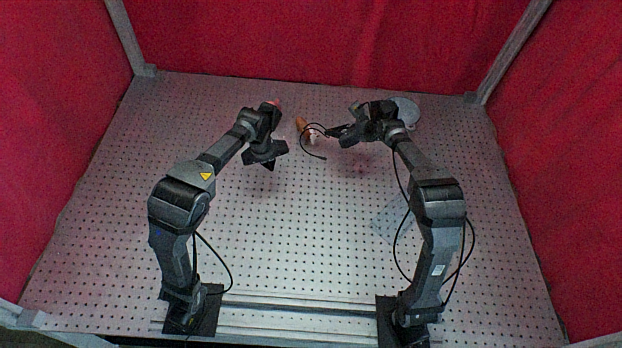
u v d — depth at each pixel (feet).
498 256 3.496
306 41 4.278
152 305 3.033
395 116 3.124
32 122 3.006
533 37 3.885
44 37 3.057
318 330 2.907
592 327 2.874
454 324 3.099
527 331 3.106
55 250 3.256
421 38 4.151
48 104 3.170
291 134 4.242
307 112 4.470
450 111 4.642
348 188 3.846
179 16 4.106
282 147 3.161
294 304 3.013
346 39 4.211
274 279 3.225
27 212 3.011
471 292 3.272
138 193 3.650
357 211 3.688
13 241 2.907
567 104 3.313
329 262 3.350
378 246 3.476
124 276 3.159
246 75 4.750
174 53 4.530
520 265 3.457
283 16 4.042
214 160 2.174
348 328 3.024
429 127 4.451
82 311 2.974
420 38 4.151
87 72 3.673
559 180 3.286
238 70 4.702
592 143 2.965
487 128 4.504
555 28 3.534
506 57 4.135
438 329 3.066
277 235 3.476
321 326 3.019
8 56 2.705
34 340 4.991
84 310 2.979
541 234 3.481
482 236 3.612
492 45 4.214
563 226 3.195
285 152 3.215
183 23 4.178
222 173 3.856
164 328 2.827
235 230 3.479
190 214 1.928
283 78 4.763
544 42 3.676
